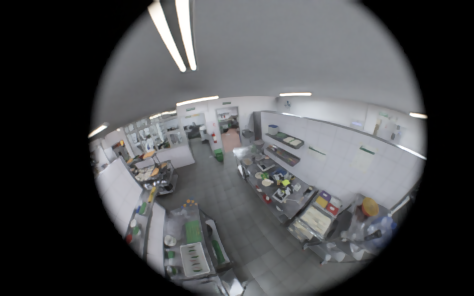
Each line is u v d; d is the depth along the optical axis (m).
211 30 0.144
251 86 1.443
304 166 1.222
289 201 0.975
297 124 1.182
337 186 0.748
